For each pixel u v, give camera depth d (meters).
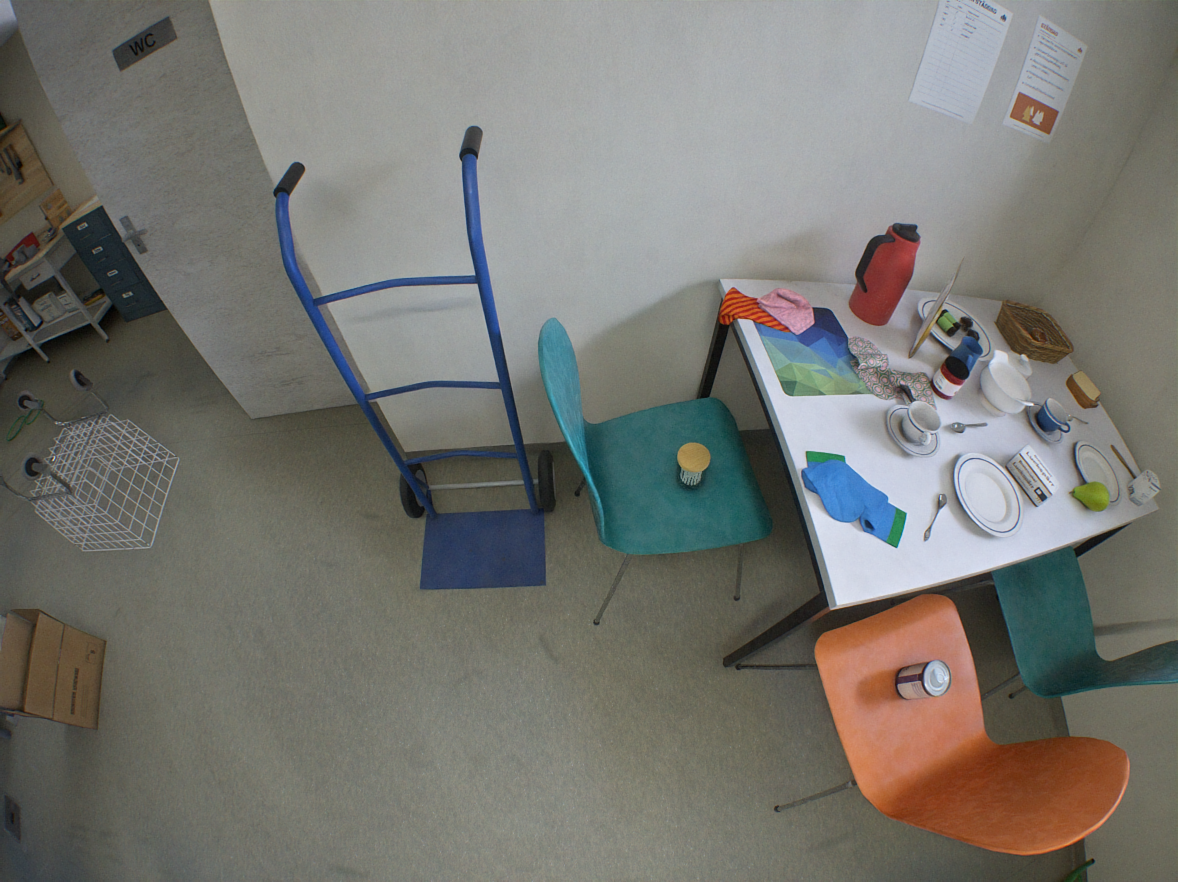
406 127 0.726
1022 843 0.318
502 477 1.623
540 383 1.376
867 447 0.780
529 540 1.479
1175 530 0.625
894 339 0.955
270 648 1.253
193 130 0.803
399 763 1.084
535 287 1.087
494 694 1.211
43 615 0.896
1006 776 0.508
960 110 0.656
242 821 0.917
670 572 1.416
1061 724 0.934
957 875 0.765
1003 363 0.815
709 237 0.990
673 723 1.157
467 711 1.181
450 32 0.587
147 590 1.329
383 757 1.091
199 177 0.918
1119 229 0.712
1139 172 0.574
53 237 1.658
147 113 0.707
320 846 0.914
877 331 0.969
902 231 0.801
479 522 1.516
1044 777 0.430
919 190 0.846
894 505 0.710
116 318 2.487
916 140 0.741
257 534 1.489
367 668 1.241
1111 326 0.826
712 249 1.018
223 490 1.598
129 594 1.310
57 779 0.807
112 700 1.058
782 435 0.804
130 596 1.306
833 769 1.039
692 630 1.309
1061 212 0.809
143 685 1.116
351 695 1.190
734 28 0.598
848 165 0.817
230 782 0.984
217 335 1.395
